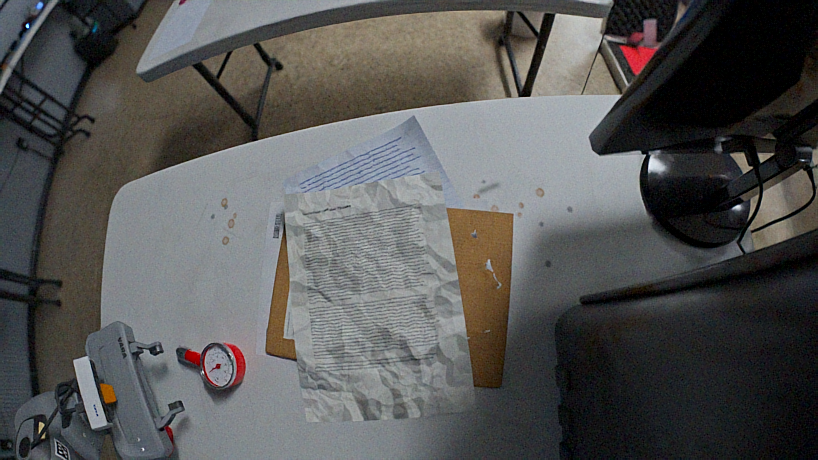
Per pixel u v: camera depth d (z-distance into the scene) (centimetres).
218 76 87.3
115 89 159.8
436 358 34.8
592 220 36.8
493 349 34.4
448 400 33.7
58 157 156.3
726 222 32.0
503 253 37.0
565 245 36.6
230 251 42.2
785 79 9.3
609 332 19.0
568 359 26.6
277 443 34.7
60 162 154.8
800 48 6.3
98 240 125.2
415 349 35.4
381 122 44.1
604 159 38.6
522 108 42.0
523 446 31.2
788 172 17.7
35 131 121.6
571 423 24.9
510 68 115.8
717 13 9.2
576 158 39.1
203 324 40.0
